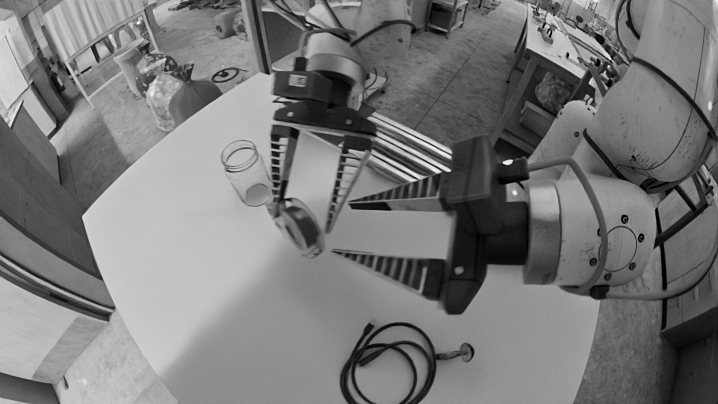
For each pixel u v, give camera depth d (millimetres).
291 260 449
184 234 470
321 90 216
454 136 1804
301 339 368
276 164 304
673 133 55
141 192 531
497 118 1975
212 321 374
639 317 851
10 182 454
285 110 284
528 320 367
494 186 115
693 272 556
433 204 215
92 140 1866
